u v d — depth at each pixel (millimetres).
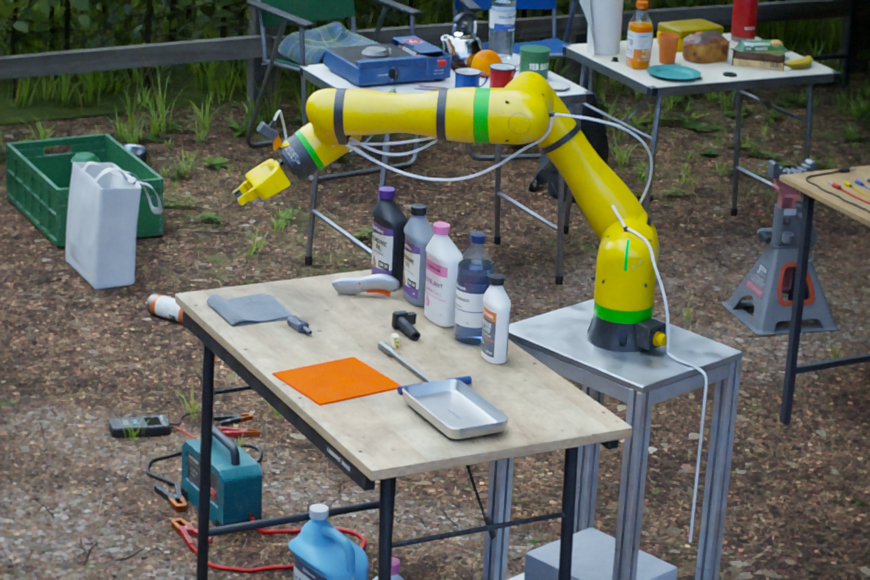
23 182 8480
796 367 6986
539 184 9170
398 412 4891
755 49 8366
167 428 6732
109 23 9973
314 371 5068
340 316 5402
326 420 4832
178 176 8966
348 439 4747
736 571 6092
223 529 5666
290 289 5553
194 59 9498
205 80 9983
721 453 5386
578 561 5544
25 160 8428
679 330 5438
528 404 4966
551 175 8994
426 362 5161
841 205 6599
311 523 5667
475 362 5176
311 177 5382
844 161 9715
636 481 5186
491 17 8141
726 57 8332
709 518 5464
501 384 5063
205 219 8542
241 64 10508
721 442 5379
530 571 5576
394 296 5544
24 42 10270
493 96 5180
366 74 7717
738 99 8770
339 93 5233
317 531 5654
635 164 9420
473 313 5240
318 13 9359
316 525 5659
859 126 10240
